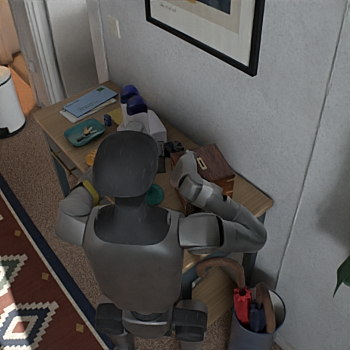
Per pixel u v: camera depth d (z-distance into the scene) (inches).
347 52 33.33
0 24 133.81
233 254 66.71
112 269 32.30
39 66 103.39
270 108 44.25
